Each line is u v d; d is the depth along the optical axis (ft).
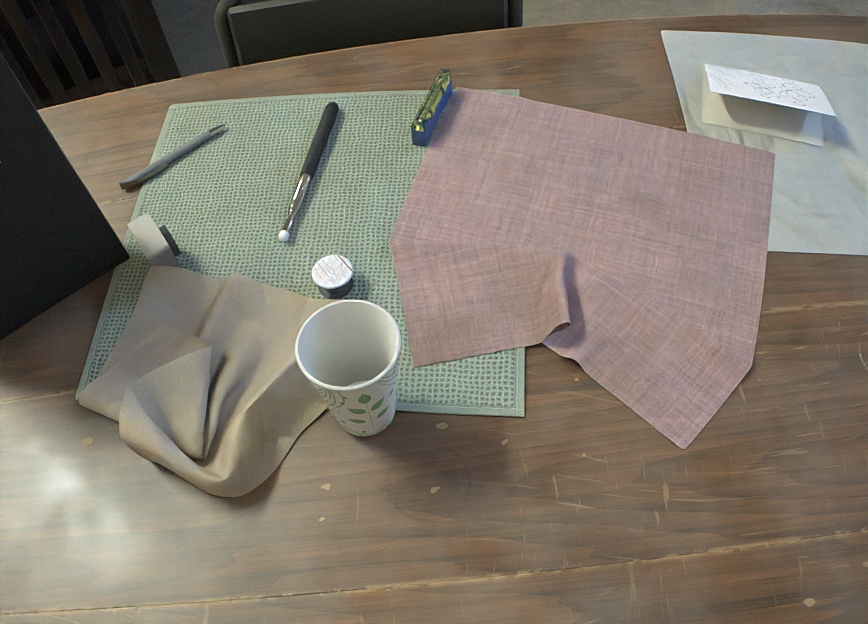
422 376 2.091
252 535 1.973
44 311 2.396
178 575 1.954
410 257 2.248
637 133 2.377
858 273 2.047
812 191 2.192
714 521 1.811
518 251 2.190
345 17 2.851
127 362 2.242
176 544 1.992
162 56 4.887
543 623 1.772
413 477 1.978
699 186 2.248
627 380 2.003
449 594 1.835
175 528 2.012
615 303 2.091
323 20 2.861
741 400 1.935
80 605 1.955
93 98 2.869
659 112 2.415
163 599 1.931
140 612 1.925
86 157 2.711
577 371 2.040
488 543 1.875
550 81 2.542
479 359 2.089
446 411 2.036
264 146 2.572
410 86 2.619
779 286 2.065
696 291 2.090
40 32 5.293
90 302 2.393
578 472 1.919
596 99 2.476
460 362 2.093
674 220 2.206
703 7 6.307
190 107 2.729
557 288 2.062
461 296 2.180
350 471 2.010
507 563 1.846
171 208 2.507
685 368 1.993
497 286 2.178
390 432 2.042
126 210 2.550
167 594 1.936
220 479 1.927
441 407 2.044
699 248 2.151
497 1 2.779
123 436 1.946
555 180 2.332
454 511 1.923
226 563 1.950
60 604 1.964
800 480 1.818
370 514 1.952
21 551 2.048
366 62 2.712
